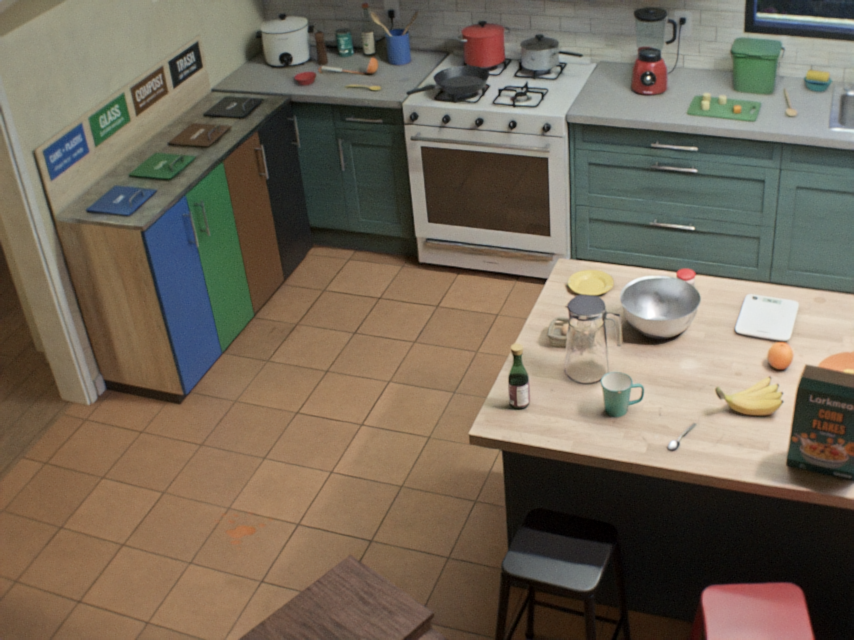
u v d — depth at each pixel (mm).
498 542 3887
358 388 4699
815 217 4639
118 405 4711
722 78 4952
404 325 5073
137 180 4518
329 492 4166
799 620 2687
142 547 3974
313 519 4048
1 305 5485
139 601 3749
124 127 4668
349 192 5411
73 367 4614
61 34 4216
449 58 5400
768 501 3117
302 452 4373
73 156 4363
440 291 5292
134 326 4510
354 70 5340
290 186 5285
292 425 4520
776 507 3119
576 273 3612
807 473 2765
